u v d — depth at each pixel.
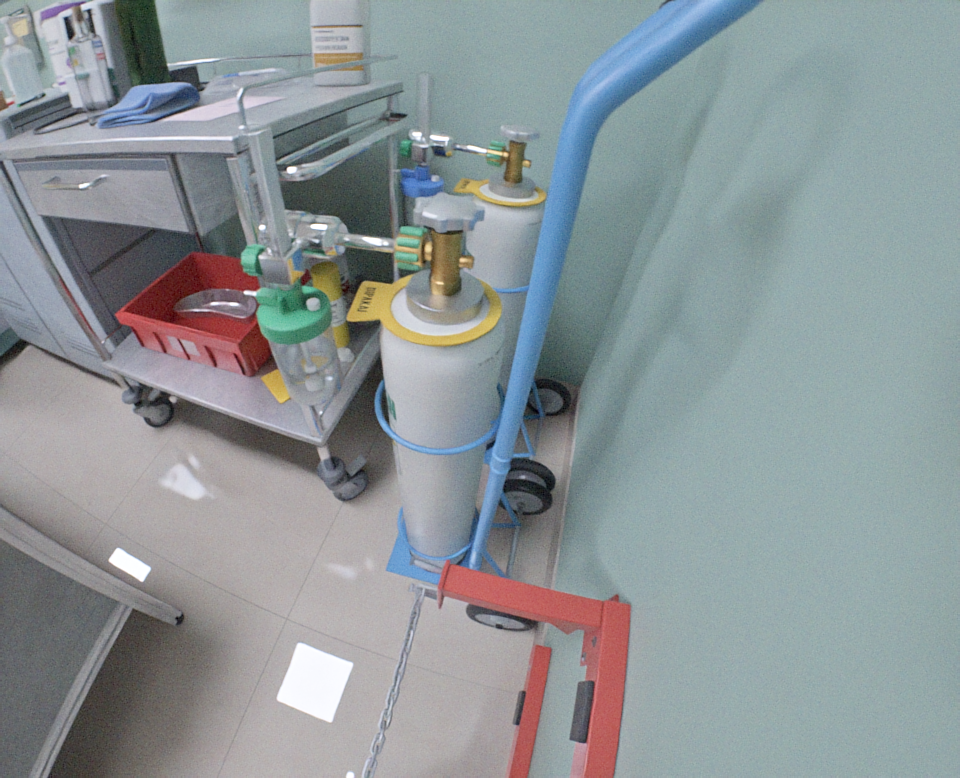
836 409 0.185
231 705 0.624
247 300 0.984
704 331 0.398
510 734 0.668
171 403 1.045
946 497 0.107
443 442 0.481
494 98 0.715
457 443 0.490
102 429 1.000
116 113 0.410
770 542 0.212
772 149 0.300
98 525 0.809
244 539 0.873
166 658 0.653
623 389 0.692
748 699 0.176
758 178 0.323
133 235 0.850
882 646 0.112
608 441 0.705
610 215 0.835
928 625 0.096
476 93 0.715
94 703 0.543
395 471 1.063
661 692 0.268
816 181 0.231
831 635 0.141
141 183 0.412
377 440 1.123
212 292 0.978
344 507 0.973
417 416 0.448
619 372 0.755
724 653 0.215
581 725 0.306
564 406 1.192
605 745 0.291
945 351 0.120
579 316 1.045
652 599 0.348
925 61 0.124
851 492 0.160
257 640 0.725
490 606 0.394
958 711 0.070
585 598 0.394
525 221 0.639
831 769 0.106
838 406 0.184
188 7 0.632
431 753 0.629
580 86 0.295
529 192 0.635
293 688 0.674
